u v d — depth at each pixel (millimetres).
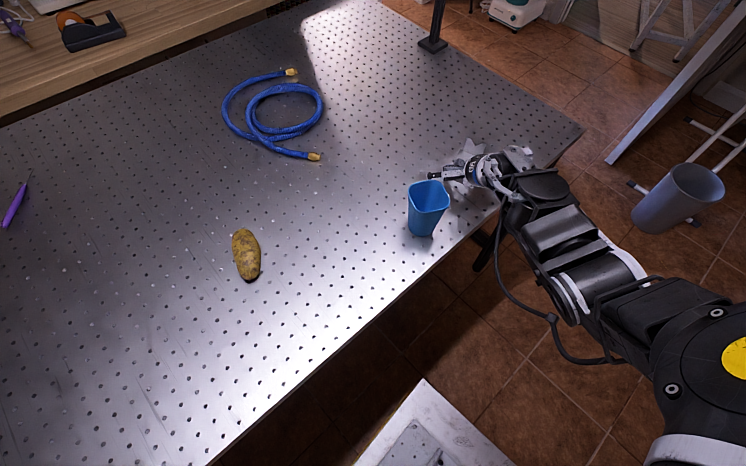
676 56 2259
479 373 1284
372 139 783
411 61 931
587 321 344
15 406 499
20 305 573
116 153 742
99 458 471
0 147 742
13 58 875
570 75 2192
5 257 615
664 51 2351
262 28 990
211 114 809
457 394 1246
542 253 424
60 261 614
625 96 2103
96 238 639
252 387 520
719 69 1986
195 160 738
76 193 688
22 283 592
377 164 746
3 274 599
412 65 922
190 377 532
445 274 1481
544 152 776
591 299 359
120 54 905
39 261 613
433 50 938
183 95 840
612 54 2317
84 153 743
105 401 506
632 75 2209
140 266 613
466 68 922
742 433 149
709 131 1942
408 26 1014
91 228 649
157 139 765
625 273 354
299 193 702
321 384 1251
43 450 473
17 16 968
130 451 475
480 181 567
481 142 787
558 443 1178
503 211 523
